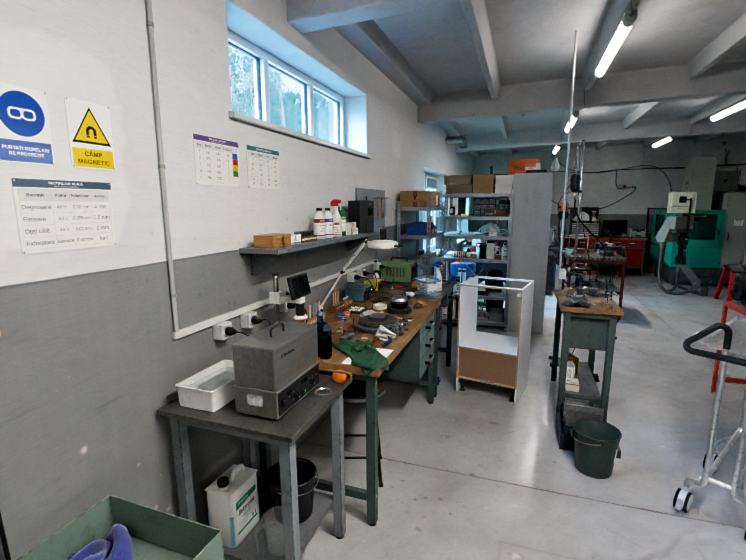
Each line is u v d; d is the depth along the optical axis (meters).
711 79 4.145
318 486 2.140
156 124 1.543
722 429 2.932
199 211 1.792
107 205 1.387
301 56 2.606
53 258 1.236
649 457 2.619
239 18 2.069
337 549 1.933
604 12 2.995
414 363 2.814
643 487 2.338
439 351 4.166
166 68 1.583
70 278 1.287
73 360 1.309
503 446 2.762
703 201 8.261
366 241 2.620
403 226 4.848
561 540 1.973
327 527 2.068
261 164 2.189
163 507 1.685
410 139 4.932
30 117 1.151
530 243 5.030
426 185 6.644
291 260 2.534
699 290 7.279
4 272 1.116
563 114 6.413
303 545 1.708
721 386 1.907
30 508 1.206
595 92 4.504
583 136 7.275
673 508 2.169
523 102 4.756
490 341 3.629
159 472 1.658
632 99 4.401
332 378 1.856
